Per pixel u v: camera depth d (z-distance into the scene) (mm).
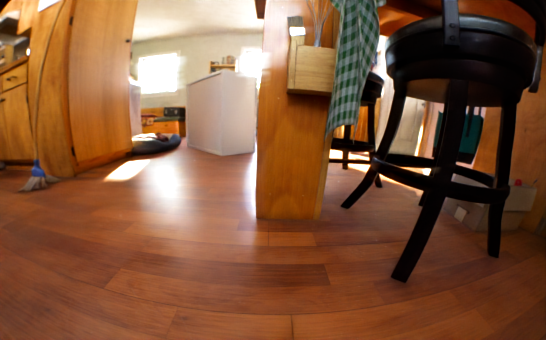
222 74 1249
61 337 124
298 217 567
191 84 1647
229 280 322
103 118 952
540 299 162
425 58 299
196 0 1786
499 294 219
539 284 197
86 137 837
